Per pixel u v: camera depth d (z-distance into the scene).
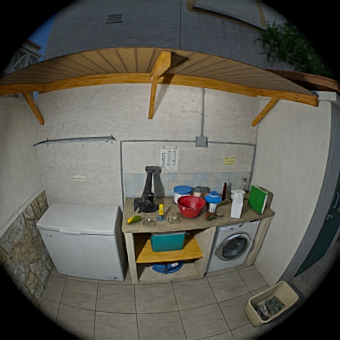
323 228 1.299
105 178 1.996
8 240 0.935
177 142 2.011
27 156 1.502
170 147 2.012
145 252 1.812
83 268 1.614
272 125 1.800
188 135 2.007
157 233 1.747
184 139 2.013
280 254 1.532
